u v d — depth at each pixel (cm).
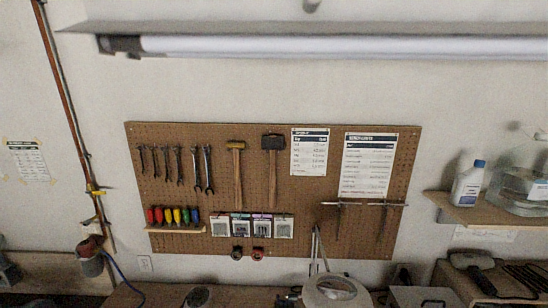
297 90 80.5
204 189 92.6
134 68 79.6
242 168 88.8
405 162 85.9
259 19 27.5
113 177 94.6
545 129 82.5
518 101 79.5
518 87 77.9
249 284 112.9
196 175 87.2
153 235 101.3
